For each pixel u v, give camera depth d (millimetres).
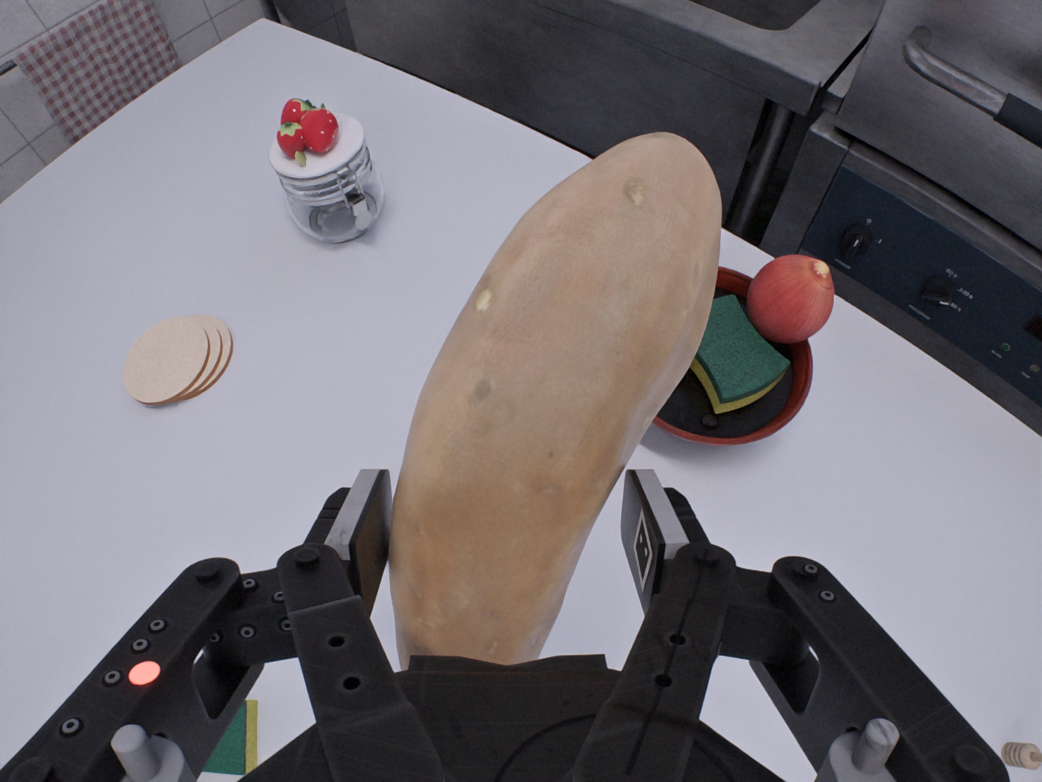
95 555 466
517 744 72
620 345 123
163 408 534
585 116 1001
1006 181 574
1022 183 561
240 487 496
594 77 919
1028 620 423
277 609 102
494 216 635
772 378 448
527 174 665
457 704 78
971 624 426
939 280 702
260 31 859
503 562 127
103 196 684
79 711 67
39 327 587
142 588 454
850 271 814
